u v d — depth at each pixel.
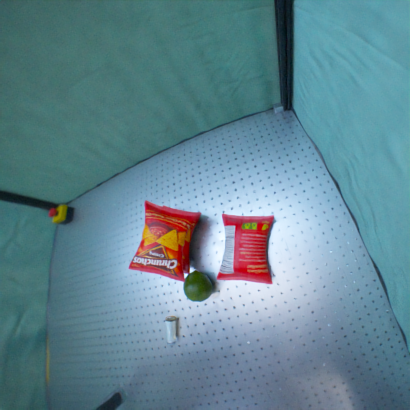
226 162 0.478
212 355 0.261
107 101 0.270
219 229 0.397
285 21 0.280
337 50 0.215
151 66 0.269
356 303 0.310
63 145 0.274
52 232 0.363
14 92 0.128
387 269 0.297
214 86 0.396
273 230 0.394
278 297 0.327
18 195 0.262
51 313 0.249
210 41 0.285
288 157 0.477
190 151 0.503
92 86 0.222
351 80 0.221
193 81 0.356
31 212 0.302
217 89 0.410
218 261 0.366
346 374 0.234
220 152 0.494
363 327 0.284
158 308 0.304
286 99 0.514
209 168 0.472
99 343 0.238
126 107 0.311
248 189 0.440
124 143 0.397
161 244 0.271
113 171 0.463
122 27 0.175
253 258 0.317
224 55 0.332
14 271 0.207
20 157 0.208
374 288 0.321
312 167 0.461
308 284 0.338
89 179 0.421
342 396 0.209
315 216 0.417
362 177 0.298
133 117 0.346
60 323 0.241
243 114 0.541
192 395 0.209
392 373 0.223
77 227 0.391
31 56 0.116
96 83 0.222
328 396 0.212
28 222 0.285
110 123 0.319
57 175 0.320
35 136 0.207
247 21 0.272
